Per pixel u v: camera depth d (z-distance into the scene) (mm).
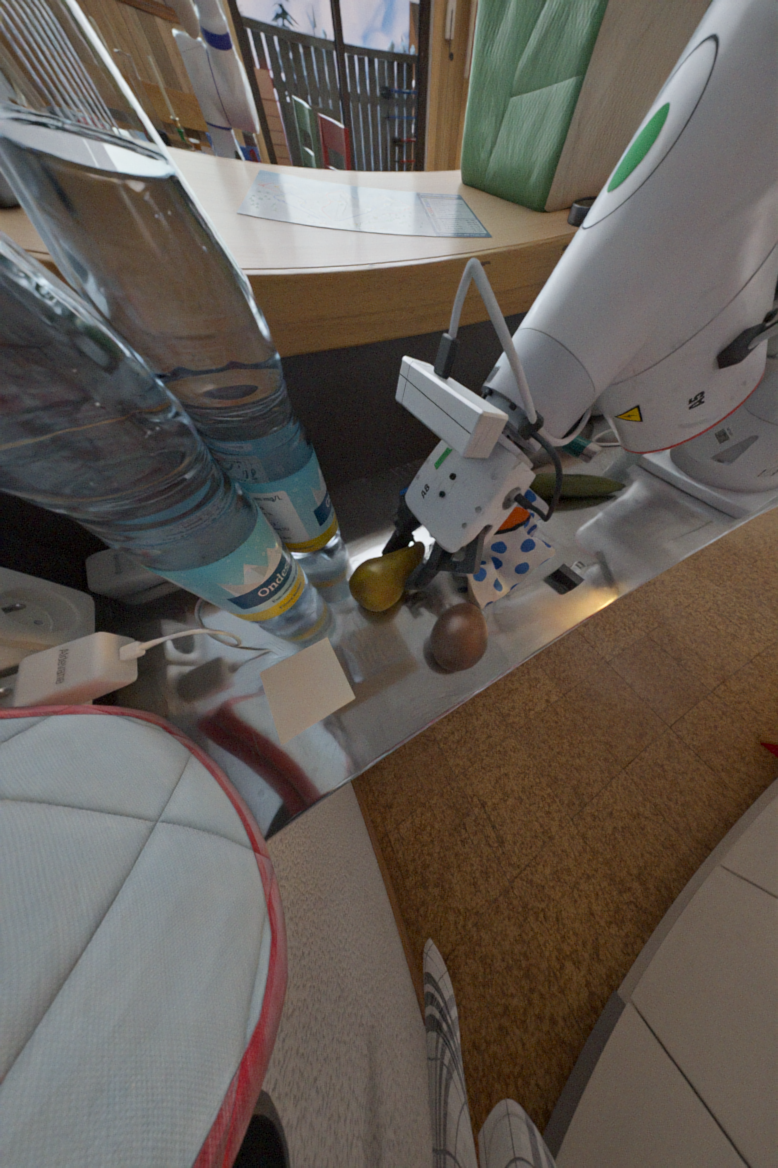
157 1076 96
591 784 956
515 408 176
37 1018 88
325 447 337
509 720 1042
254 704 243
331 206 304
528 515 282
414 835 864
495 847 861
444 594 310
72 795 125
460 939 775
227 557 163
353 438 346
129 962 102
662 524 384
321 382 278
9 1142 80
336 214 291
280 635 276
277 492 207
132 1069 94
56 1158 83
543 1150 322
